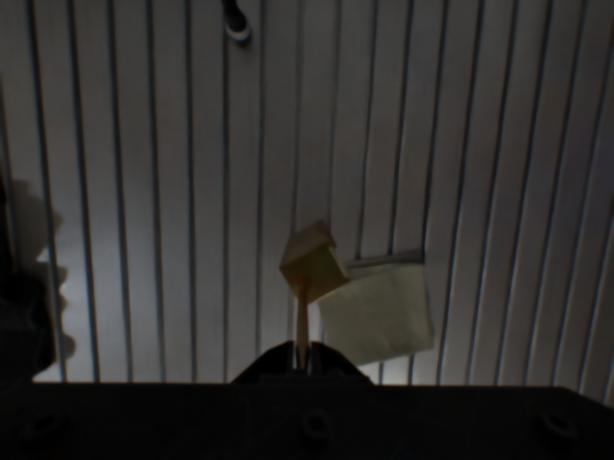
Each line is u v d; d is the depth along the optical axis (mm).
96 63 311
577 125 347
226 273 364
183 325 359
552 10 328
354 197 346
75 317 350
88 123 319
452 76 332
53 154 322
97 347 367
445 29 328
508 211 359
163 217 338
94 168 327
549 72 337
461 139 343
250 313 361
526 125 344
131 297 350
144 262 345
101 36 308
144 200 334
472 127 341
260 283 368
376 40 322
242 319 361
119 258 343
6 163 325
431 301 371
